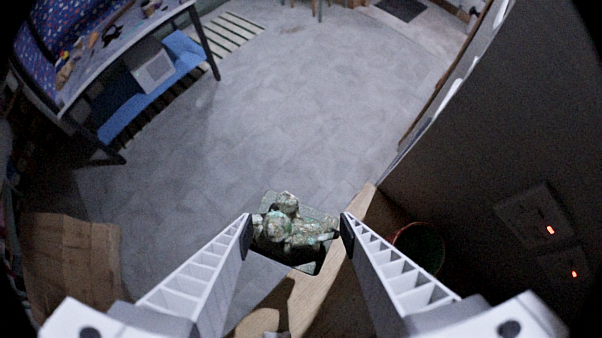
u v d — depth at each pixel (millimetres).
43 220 736
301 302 341
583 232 104
